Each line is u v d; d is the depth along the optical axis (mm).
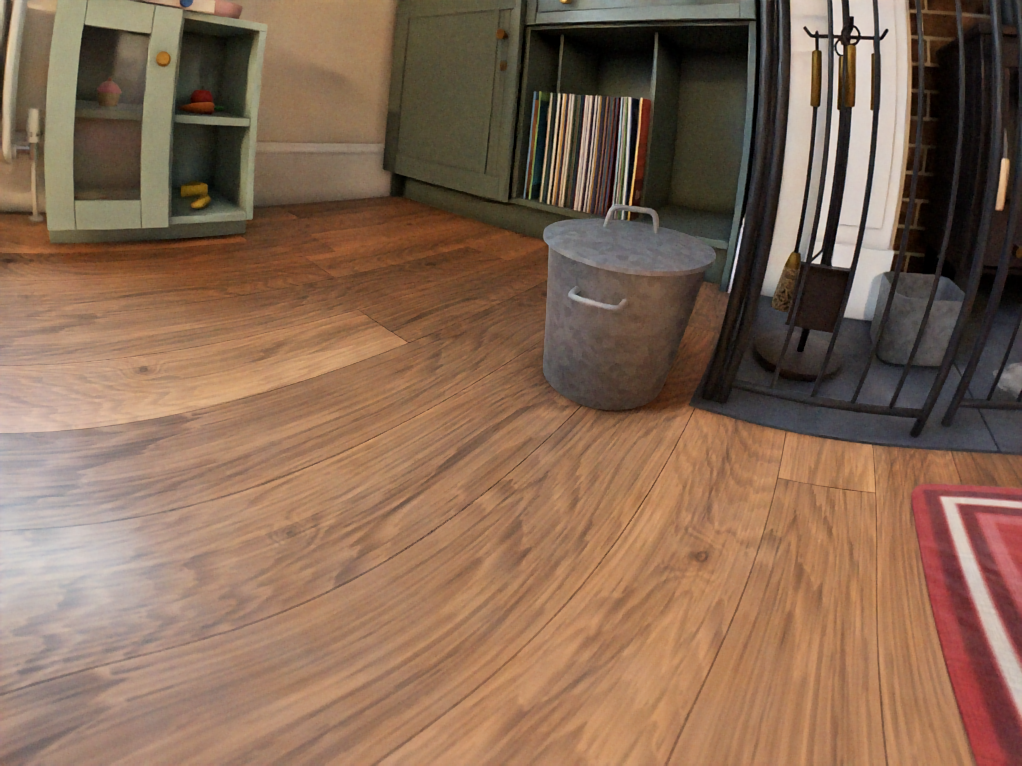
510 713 80
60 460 211
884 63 610
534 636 150
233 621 131
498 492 320
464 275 917
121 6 710
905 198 764
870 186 352
